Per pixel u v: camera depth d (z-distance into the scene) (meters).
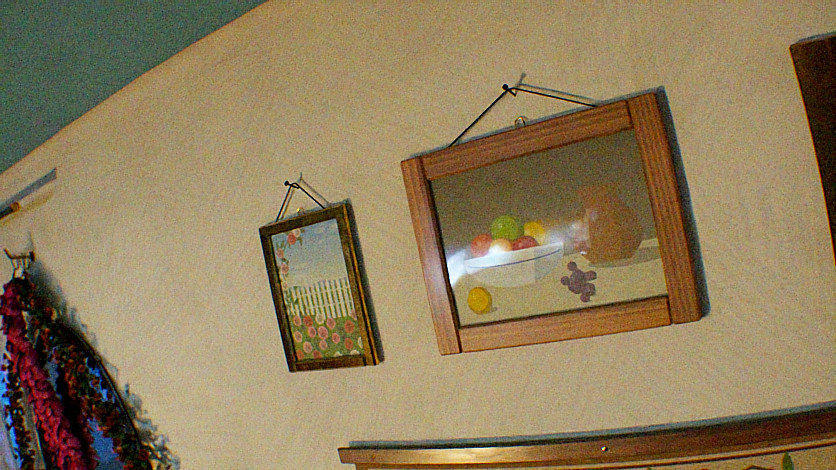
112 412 1.304
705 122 0.736
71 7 0.806
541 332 0.850
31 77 1.001
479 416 0.927
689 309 0.751
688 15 0.730
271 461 1.152
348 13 0.971
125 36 0.973
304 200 1.046
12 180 1.588
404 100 0.937
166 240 1.235
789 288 0.703
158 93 1.213
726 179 0.731
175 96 1.187
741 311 0.735
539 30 0.827
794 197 0.691
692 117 0.743
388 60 0.944
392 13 0.933
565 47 0.813
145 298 1.292
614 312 0.799
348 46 0.976
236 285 1.144
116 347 1.374
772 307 0.715
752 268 0.724
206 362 1.211
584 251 0.821
